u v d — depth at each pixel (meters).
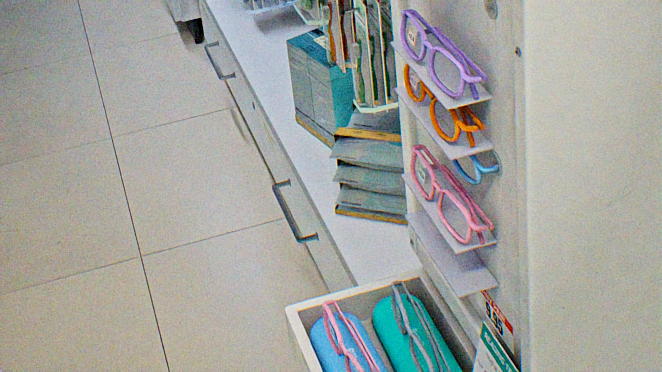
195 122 2.645
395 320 1.104
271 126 2.091
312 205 1.846
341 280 1.752
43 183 2.496
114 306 2.063
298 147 1.992
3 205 2.438
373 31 1.552
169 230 2.258
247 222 2.242
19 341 2.013
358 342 1.049
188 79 2.854
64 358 1.953
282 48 2.364
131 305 2.058
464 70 0.814
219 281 2.084
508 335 0.917
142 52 3.042
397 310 1.094
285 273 2.076
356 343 1.051
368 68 1.549
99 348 1.963
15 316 2.080
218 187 2.375
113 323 2.019
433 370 1.002
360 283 1.625
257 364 1.867
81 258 2.215
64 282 2.152
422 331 1.084
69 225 2.328
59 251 2.249
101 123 2.710
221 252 2.164
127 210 2.347
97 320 2.034
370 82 1.555
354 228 1.748
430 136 0.950
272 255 2.132
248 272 2.095
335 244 1.723
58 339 2.002
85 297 2.100
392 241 1.704
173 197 2.365
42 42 3.203
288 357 1.872
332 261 1.792
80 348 1.971
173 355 1.918
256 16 2.533
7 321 2.070
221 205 2.311
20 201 2.442
